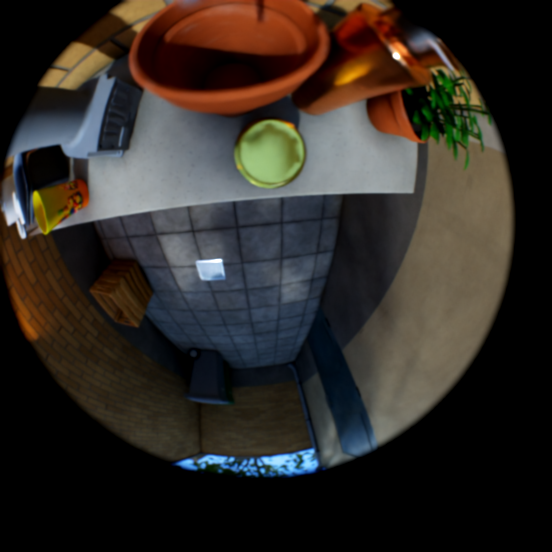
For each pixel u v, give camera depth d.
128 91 0.116
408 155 0.228
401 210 0.503
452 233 0.238
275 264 1.157
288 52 0.090
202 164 0.212
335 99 0.118
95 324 0.599
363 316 0.741
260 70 0.147
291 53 0.087
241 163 0.164
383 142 0.216
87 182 0.185
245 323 1.470
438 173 0.277
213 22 0.062
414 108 0.104
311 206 0.996
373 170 0.238
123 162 0.189
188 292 1.207
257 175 0.172
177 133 0.188
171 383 1.147
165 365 1.262
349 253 0.955
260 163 0.167
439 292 0.262
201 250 1.046
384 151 0.224
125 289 0.814
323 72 0.090
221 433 0.799
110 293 0.655
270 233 1.045
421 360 0.201
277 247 1.096
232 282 1.193
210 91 0.068
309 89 0.129
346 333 0.897
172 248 1.019
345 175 0.239
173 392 1.054
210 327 1.468
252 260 1.120
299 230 1.059
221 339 1.614
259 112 0.189
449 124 0.051
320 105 0.147
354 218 0.882
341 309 1.021
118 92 0.099
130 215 0.884
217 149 0.206
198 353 1.653
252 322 1.471
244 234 1.028
